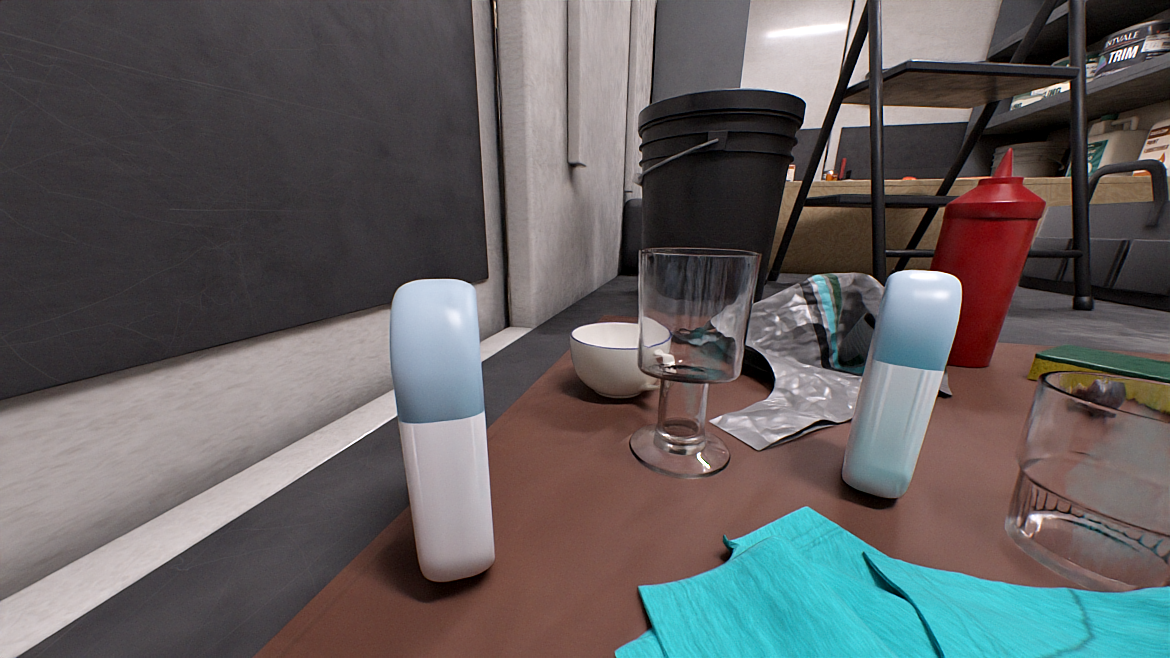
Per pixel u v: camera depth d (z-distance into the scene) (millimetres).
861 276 461
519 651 151
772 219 760
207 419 252
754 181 705
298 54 283
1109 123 1535
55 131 181
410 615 164
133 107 204
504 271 633
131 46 202
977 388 407
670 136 712
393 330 135
